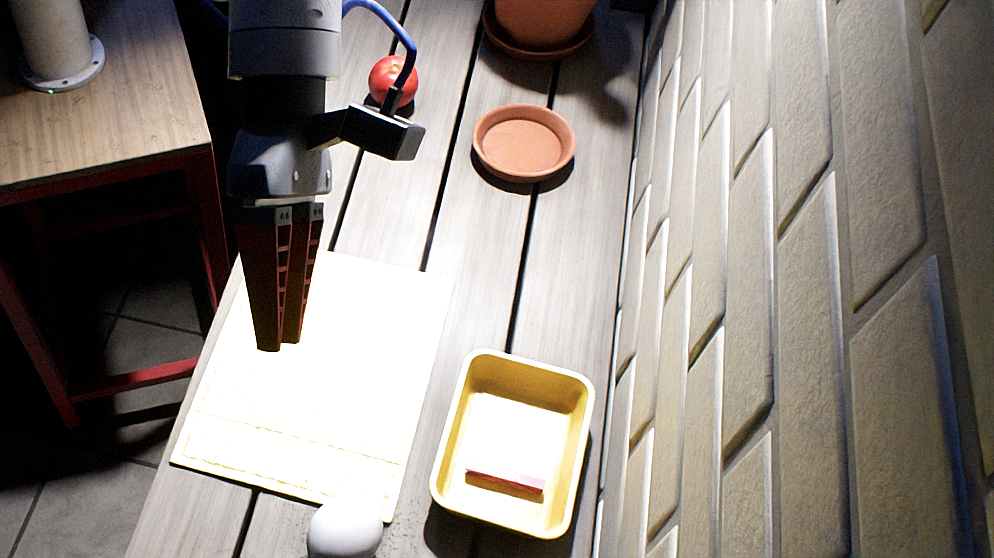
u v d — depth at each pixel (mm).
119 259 1994
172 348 1859
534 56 1133
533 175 1023
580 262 981
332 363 931
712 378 592
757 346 521
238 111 2214
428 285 974
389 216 1034
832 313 432
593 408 887
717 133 715
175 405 1787
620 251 985
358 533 775
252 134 583
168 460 890
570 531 823
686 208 768
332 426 892
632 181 1059
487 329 944
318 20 564
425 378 914
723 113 711
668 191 855
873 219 413
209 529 849
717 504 538
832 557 381
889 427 355
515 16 1109
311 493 856
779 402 473
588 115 1096
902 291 368
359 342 942
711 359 603
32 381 1841
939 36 384
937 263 352
